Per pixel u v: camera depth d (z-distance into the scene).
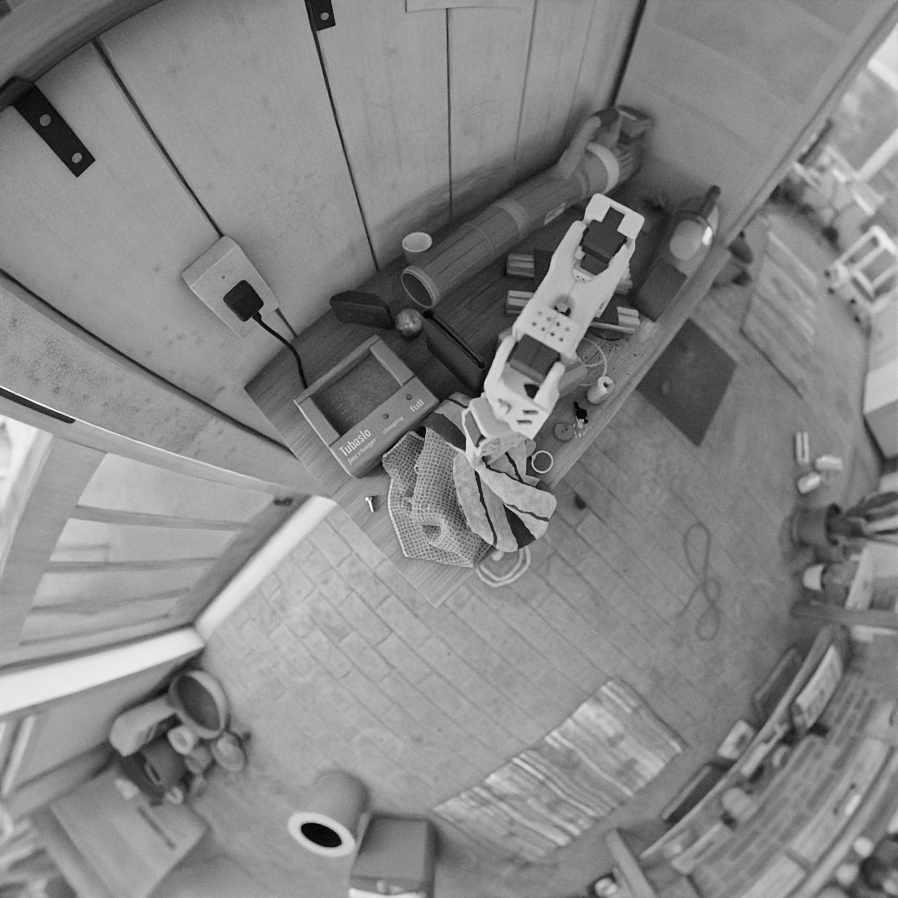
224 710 0.995
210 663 1.083
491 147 0.454
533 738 1.026
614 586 1.158
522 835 0.893
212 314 0.348
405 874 0.596
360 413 0.440
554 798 0.944
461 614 1.148
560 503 1.232
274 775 0.967
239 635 1.118
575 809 0.921
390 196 0.416
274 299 0.372
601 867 0.800
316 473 0.453
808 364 1.379
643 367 0.486
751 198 0.438
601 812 0.904
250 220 0.294
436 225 0.541
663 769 0.948
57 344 0.176
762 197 0.414
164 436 0.381
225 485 0.788
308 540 1.209
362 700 1.069
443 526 0.399
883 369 1.154
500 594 1.162
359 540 1.209
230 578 1.166
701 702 1.021
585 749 0.999
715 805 0.683
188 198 0.216
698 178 0.505
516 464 0.400
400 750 1.020
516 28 0.238
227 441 0.507
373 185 0.379
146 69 0.081
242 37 0.111
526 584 1.168
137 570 0.637
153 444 0.371
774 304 1.476
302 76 0.186
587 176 0.468
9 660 0.269
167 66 0.092
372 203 0.405
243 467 0.595
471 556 0.394
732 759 0.916
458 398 0.440
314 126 0.249
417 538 0.427
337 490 0.447
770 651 1.045
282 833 0.872
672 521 1.209
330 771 0.987
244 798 0.916
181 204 0.215
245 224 0.293
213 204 0.243
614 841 0.800
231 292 0.305
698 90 0.321
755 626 1.084
